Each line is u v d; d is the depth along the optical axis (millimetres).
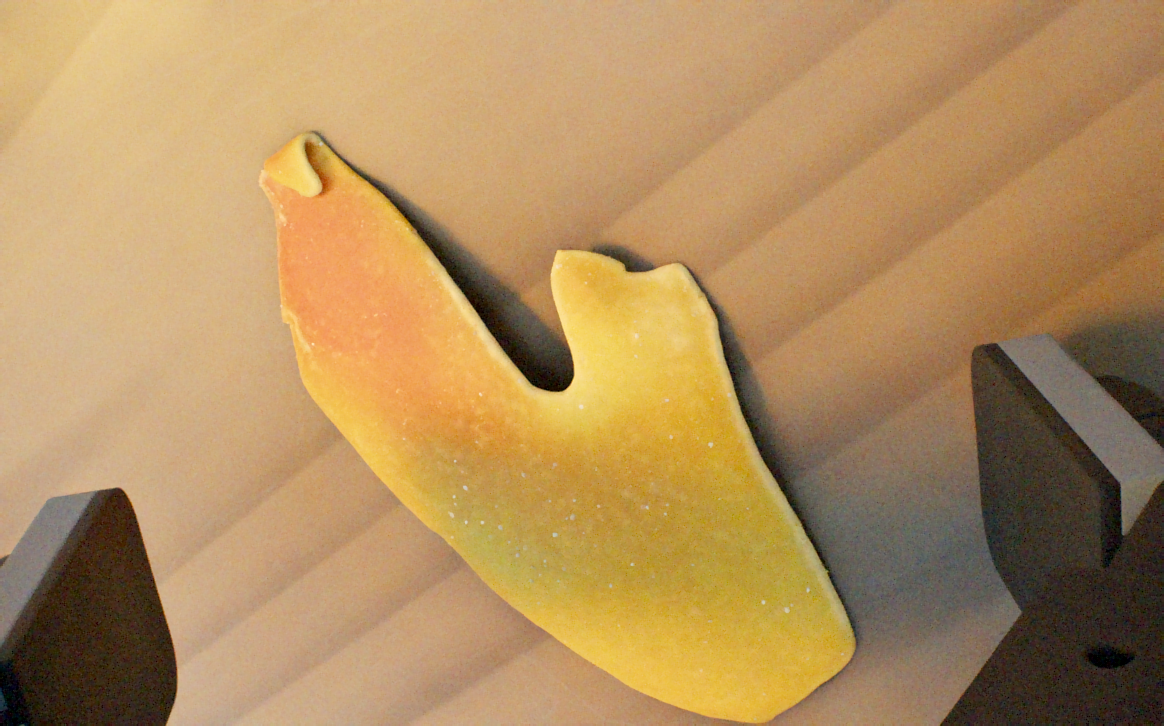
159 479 182
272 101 164
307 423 175
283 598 183
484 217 162
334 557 179
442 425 162
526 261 162
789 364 158
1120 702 71
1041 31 142
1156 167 143
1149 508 100
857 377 157
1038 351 135
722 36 150
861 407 157
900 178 150
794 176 152
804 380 158
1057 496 119
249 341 173
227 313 173
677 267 157
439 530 171
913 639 164
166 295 175
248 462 178
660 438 157
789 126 151
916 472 158
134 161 171
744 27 149
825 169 151
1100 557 109
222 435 178
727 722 172
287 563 181
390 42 159
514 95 157
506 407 160
